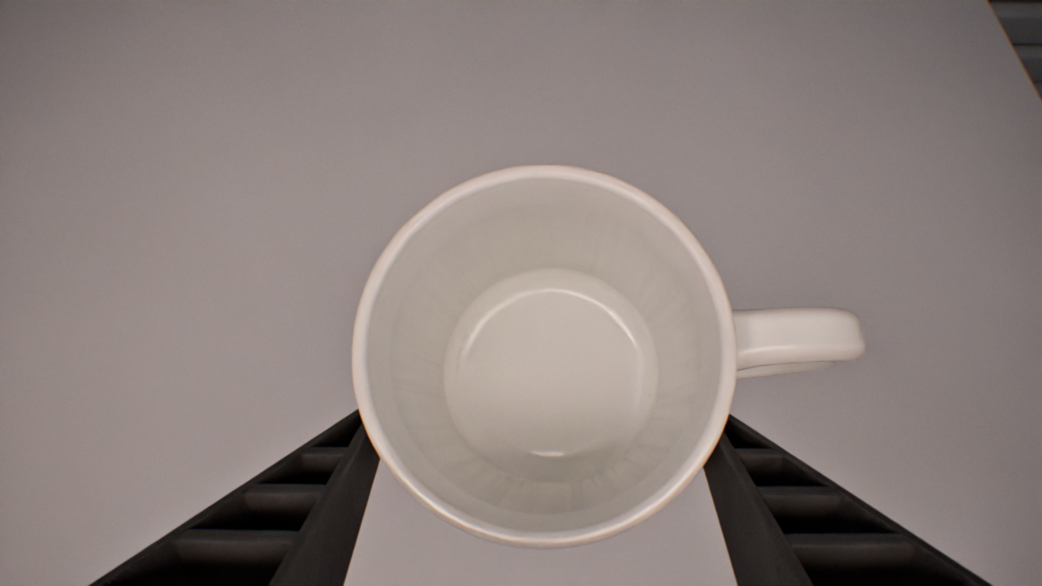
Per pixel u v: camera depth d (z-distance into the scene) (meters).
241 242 0.596
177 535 0.107
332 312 0.570
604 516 0.136
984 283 0.617
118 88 0.670
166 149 0.638
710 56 0.733
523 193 0.154
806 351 0.145
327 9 0.736
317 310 0.570
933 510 0.519
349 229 0.608
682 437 0.145
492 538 0.133
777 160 0.671
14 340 0.543
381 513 0.497
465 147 0.658
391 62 0.704
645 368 0.222
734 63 0.730
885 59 0.747
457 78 0.699
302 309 0.569
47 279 0.570
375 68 0.699
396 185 0.633
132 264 0.580
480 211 0.156
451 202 0.147
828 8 0.781
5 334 0.545
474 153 0.655
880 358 0.577
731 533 0.127
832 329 0.148
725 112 0.697
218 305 0.567
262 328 0.560
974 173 0.678
